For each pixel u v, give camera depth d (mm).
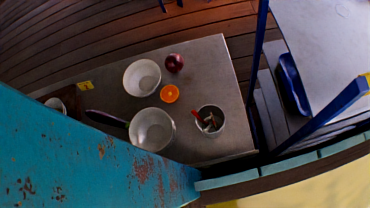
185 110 907
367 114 721
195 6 2104
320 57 574
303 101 798
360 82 269
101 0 2416
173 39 2036
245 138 830
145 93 945
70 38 2335
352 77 536
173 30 2065
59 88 1074
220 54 947
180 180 397
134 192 197
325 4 619
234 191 576
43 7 2694
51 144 108
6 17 2968
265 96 1100
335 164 532
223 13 2020
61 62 2255
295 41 604
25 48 2520
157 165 287
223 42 961
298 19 622
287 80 814
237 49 1886
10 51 2599
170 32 2064
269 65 870
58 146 113
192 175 538
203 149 850
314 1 630
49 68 2275
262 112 1338
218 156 831
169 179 327
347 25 582
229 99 885
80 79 1058
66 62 2236
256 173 423
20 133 86
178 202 343
